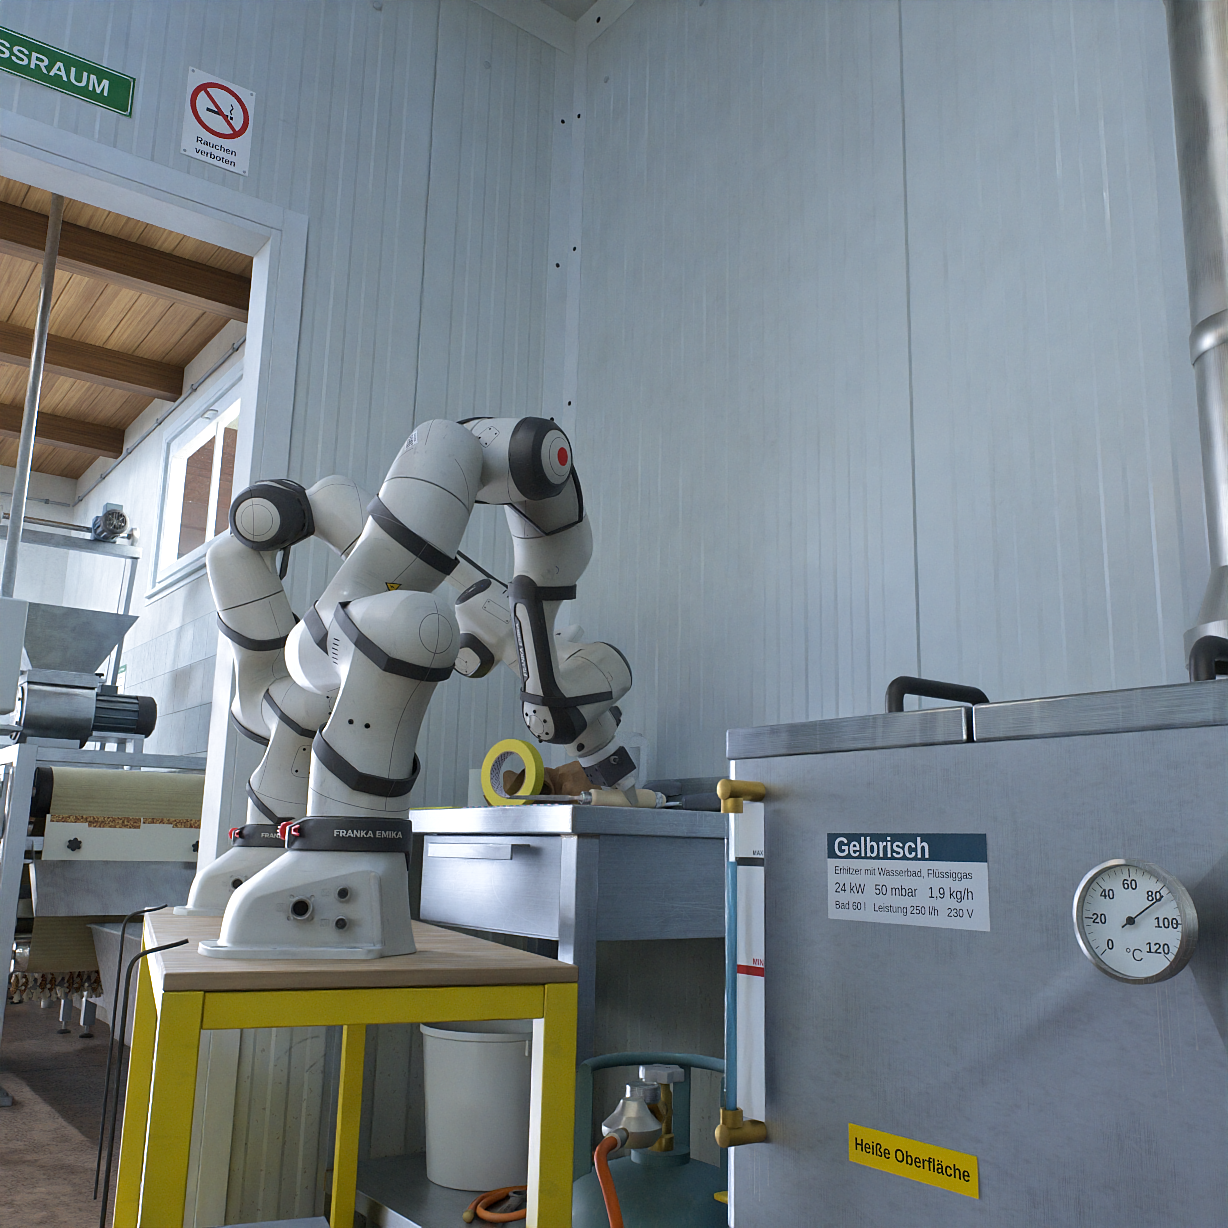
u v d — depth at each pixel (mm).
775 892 1095
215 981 1016
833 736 1066
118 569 6477
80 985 3653
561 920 1663
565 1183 1101
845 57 2216
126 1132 1883
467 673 1912
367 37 2694
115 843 3493
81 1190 2820
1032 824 887
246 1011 1023
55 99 2247
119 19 2345
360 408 2539
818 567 2089
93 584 6945
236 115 2465
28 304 5250
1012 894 892
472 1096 2076
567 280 2938
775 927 1089
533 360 2843
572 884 1653
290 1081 2238
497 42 2923
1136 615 1588
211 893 1803
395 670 1207
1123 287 1673
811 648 2075
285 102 2541
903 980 963
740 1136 1043
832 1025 1017
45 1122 3485
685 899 1817
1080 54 1786
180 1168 980
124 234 4623
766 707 2145
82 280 5012
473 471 1390
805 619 2096
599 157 2902
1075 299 1735
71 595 7426
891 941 979
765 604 2185
